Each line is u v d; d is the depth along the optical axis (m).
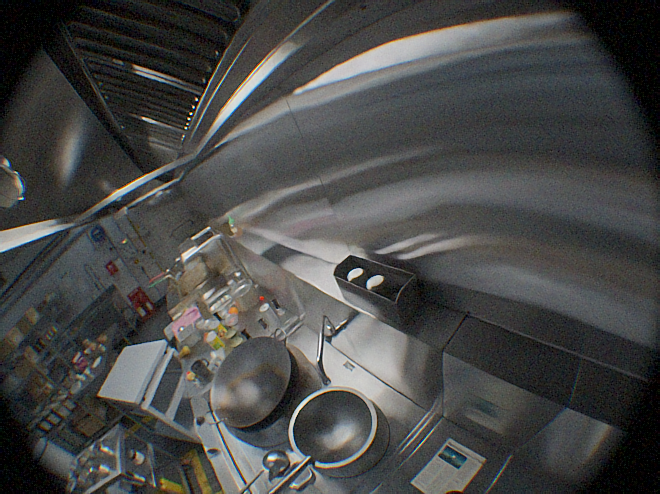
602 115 0.120
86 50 0.276
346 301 0.719
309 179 0.694
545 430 0.289
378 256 0.664
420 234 0.494
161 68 0.410
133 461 1.057
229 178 1.296
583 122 0.145
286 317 1.479
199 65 0.411
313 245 0.955
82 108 0.483
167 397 1.609
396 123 0.373
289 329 1.418
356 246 0.721
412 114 0.338
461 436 0.585
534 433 0.323
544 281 0.302
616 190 0.145
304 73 0.438
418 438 0.649
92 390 1.683
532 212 0.271
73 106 0.423
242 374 1.128
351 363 1.091
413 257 0.554
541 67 0.148
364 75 0.349
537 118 0.193
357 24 0.255
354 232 0.685
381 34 0.270
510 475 0.417
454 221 0.405
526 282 0.336
